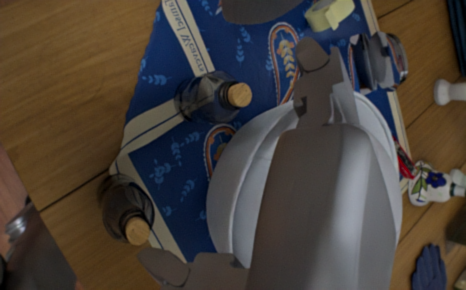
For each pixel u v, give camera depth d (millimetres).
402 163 446
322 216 99
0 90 237
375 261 115
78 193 274
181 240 323
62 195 268
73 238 274
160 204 310
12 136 245
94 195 281
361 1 416
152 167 304
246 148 275
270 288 101
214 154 333
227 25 327
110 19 274
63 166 266
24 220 578
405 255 516
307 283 95
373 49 404
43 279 347
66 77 262
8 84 240
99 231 285
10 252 419
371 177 118
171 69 304
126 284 300
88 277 283
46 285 346
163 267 161
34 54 247
